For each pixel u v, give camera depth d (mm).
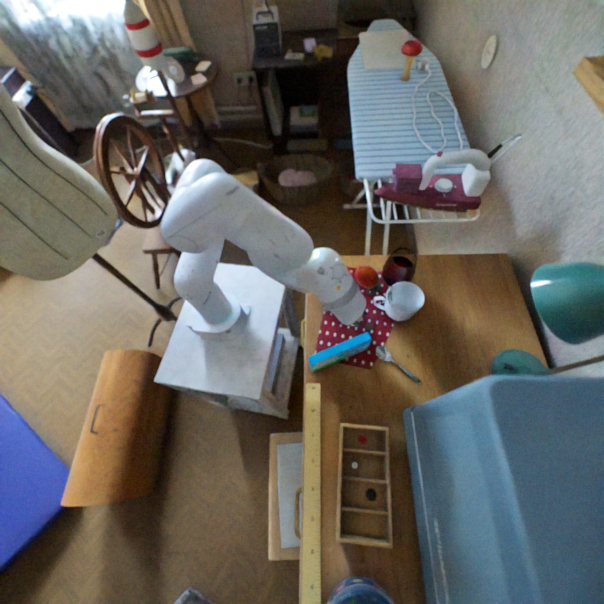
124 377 1198
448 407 405
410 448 585
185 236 431
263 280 914
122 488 1067
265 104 1913
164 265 1711
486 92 967
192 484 1265
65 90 2115
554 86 685
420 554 529
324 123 1919
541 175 727
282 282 550
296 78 2032
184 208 392
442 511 426
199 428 1367
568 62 645
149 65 1317
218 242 656
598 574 246
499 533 289
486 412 312
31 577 1155
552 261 695
